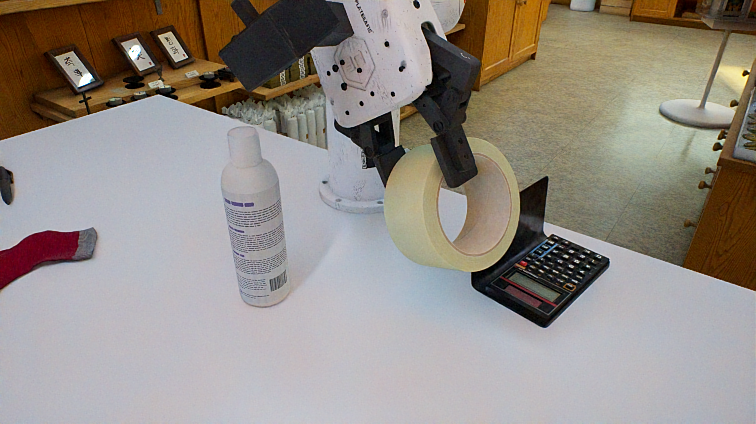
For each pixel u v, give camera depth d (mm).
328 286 544
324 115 2652
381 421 404
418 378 440
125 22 1939
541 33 5445
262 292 501
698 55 4703
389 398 422
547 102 3585
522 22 4068
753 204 1551
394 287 543
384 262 581
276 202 467
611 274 564
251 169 445
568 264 559
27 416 406
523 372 446
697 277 561
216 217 661
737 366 454
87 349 466
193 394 425
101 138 875
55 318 501
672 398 424
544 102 3585
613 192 2483
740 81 4029
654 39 5238
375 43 350
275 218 472
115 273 561
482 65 3684
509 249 579
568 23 5896
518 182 2566
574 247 587
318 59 396
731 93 3776
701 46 4996
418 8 347
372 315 507
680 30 5610
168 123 935
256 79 332
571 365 454
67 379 437
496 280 538
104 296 529
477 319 503
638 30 5598
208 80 1894
